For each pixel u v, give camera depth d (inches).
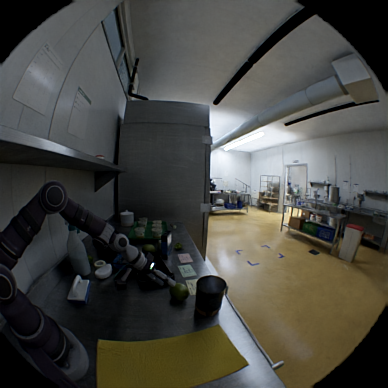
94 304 12.72
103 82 30.58
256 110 115.61
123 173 55.82
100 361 5.09
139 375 4.80
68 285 14.43
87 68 19.30
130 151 55.19
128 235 35.57
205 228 65.03
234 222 180.15
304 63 35.42
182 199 61.38
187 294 15.58
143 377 4.66
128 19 21.98
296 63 38.96
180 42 43.99
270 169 256.58
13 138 3.87
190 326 11.68
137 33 33.94
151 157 57.04
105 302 13.67
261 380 3.30
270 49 37.11
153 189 58.80
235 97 99.38
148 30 33.10
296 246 96.96
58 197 7.33
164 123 56.04
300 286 50.10
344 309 20.36
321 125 99.90
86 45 13.57
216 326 11.41
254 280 64.32
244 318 40.10
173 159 58.69
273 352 20.53
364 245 58.06
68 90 16.56
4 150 4.13
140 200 58.40
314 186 155.40
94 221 10.46
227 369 5.61
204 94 100.56
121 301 14.57
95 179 37.63
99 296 14.45
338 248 74.00
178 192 60.73
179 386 4.05
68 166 19.80
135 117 53.50
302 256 79.24
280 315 36.56
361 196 71.27
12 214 8.90
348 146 88.14
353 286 28.64
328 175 128.75
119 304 13.94
